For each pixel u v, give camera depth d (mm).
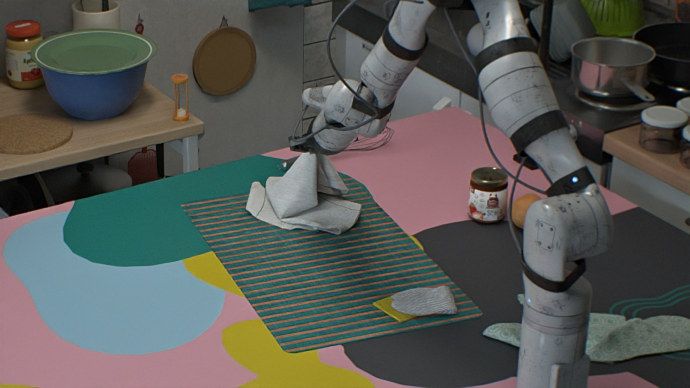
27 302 2542
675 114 2889
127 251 2697
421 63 3466
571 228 2035
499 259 2657
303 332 2445
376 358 2377
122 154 3622
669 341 2399
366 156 3041
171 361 2376
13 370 2358
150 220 2803
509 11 2168
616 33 3380
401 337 2431
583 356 2149
